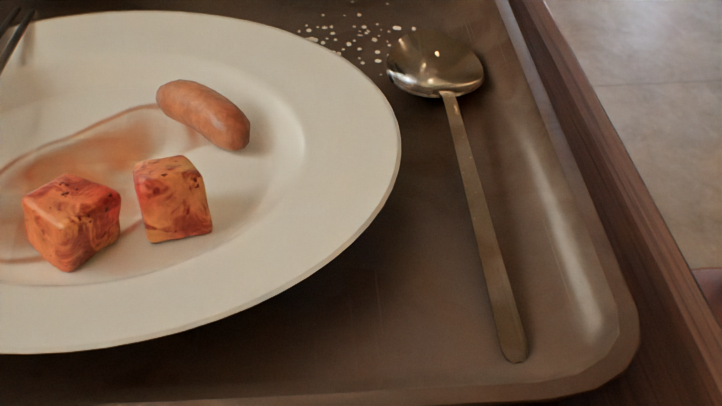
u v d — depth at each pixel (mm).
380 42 520
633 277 385
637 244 400
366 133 420
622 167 441
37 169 424
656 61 2077
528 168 424
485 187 424
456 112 441
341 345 353
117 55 477
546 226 394
